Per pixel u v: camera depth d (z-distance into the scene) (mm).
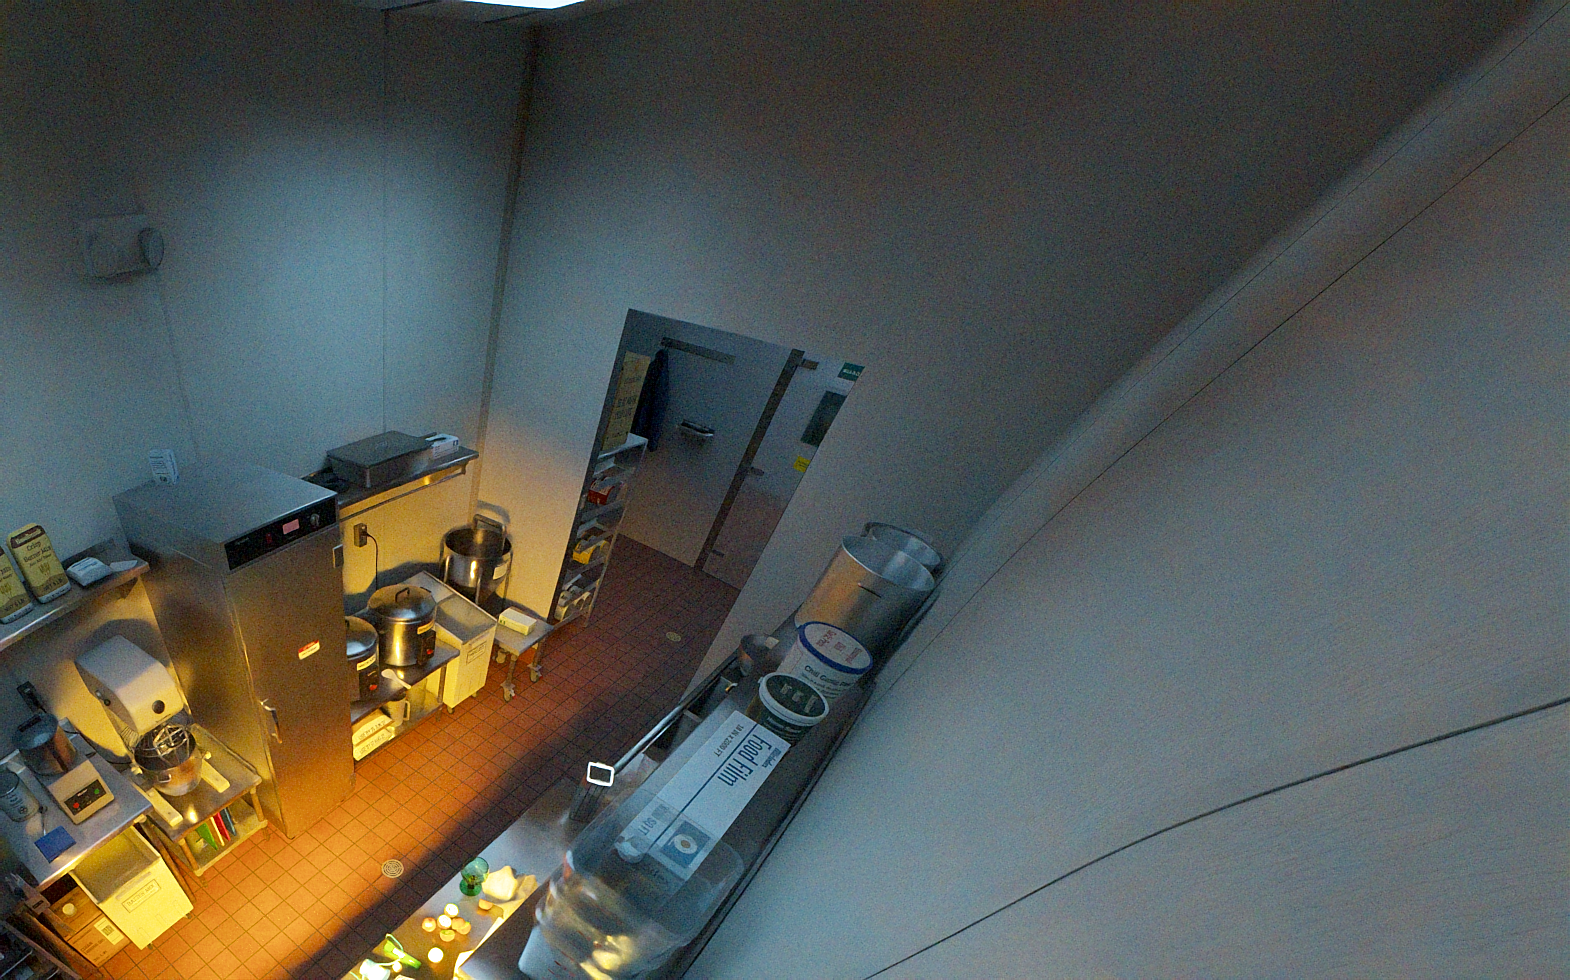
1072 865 171
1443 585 147
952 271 1390
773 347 3067
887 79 1336
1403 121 1112
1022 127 1278
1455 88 943
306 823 3075
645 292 1834
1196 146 1214
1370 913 97
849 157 1400
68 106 1086
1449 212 423
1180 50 1195
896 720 686
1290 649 161
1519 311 242
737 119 1474
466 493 3115
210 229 1354
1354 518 194
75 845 2128
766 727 991
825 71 1375
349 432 2278
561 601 3785
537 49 1643
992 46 1267
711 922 872
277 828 3103
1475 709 115
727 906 873
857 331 1545
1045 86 1254
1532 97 531
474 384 2504
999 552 786
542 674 3900
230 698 2313
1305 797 121
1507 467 170
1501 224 335
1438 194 487
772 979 440
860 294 1498
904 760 514
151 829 2384
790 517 2115
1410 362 267
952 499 1651
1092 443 821
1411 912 94
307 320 1746
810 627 1004
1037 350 1379
